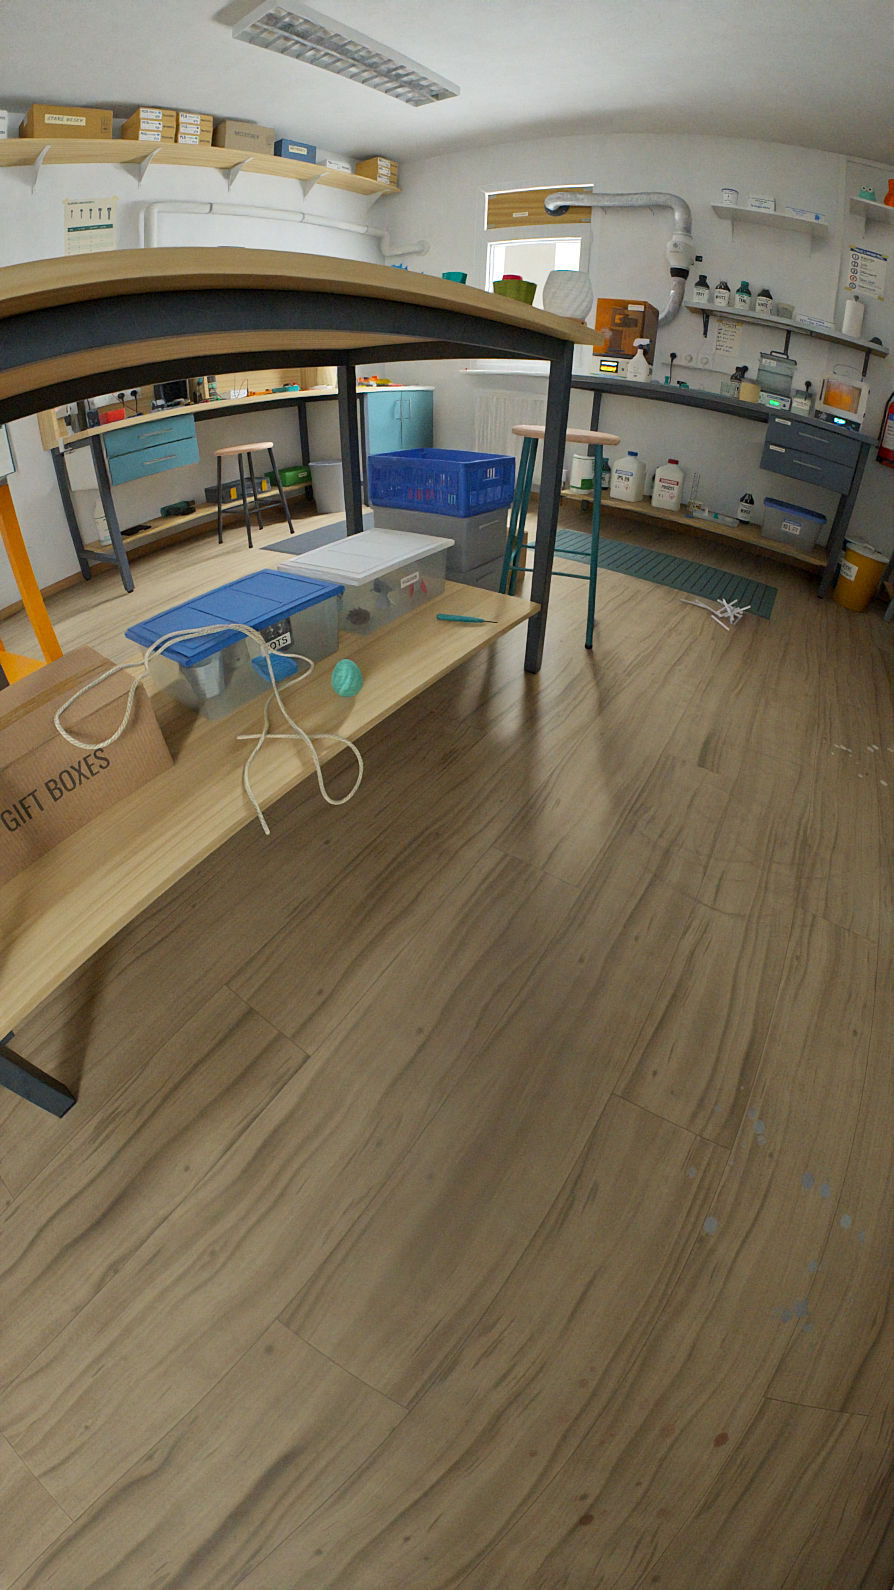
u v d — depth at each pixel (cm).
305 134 137.3
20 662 108.4
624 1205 53.8
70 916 56.1
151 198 120.5
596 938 83.8
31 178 66.0
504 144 167.2
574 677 145.6
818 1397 29.8
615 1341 40.9
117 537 182.9
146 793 73.4
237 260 29.0
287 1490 23.5
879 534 229.5
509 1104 63.9
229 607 89.9
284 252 31.7
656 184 157.4
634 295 216.5
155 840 66.5
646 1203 53.8
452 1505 24.3
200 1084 62.4
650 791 111.0
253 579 101.3
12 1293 33.3
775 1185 53.7
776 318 175.5
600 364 225.7
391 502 152.9
